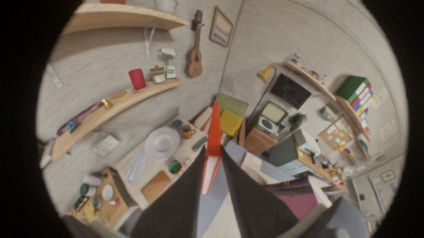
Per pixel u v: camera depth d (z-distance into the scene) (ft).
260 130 3.376
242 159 1.674
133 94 0.750
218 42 1.973
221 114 3.722
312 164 2.240
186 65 1.622
